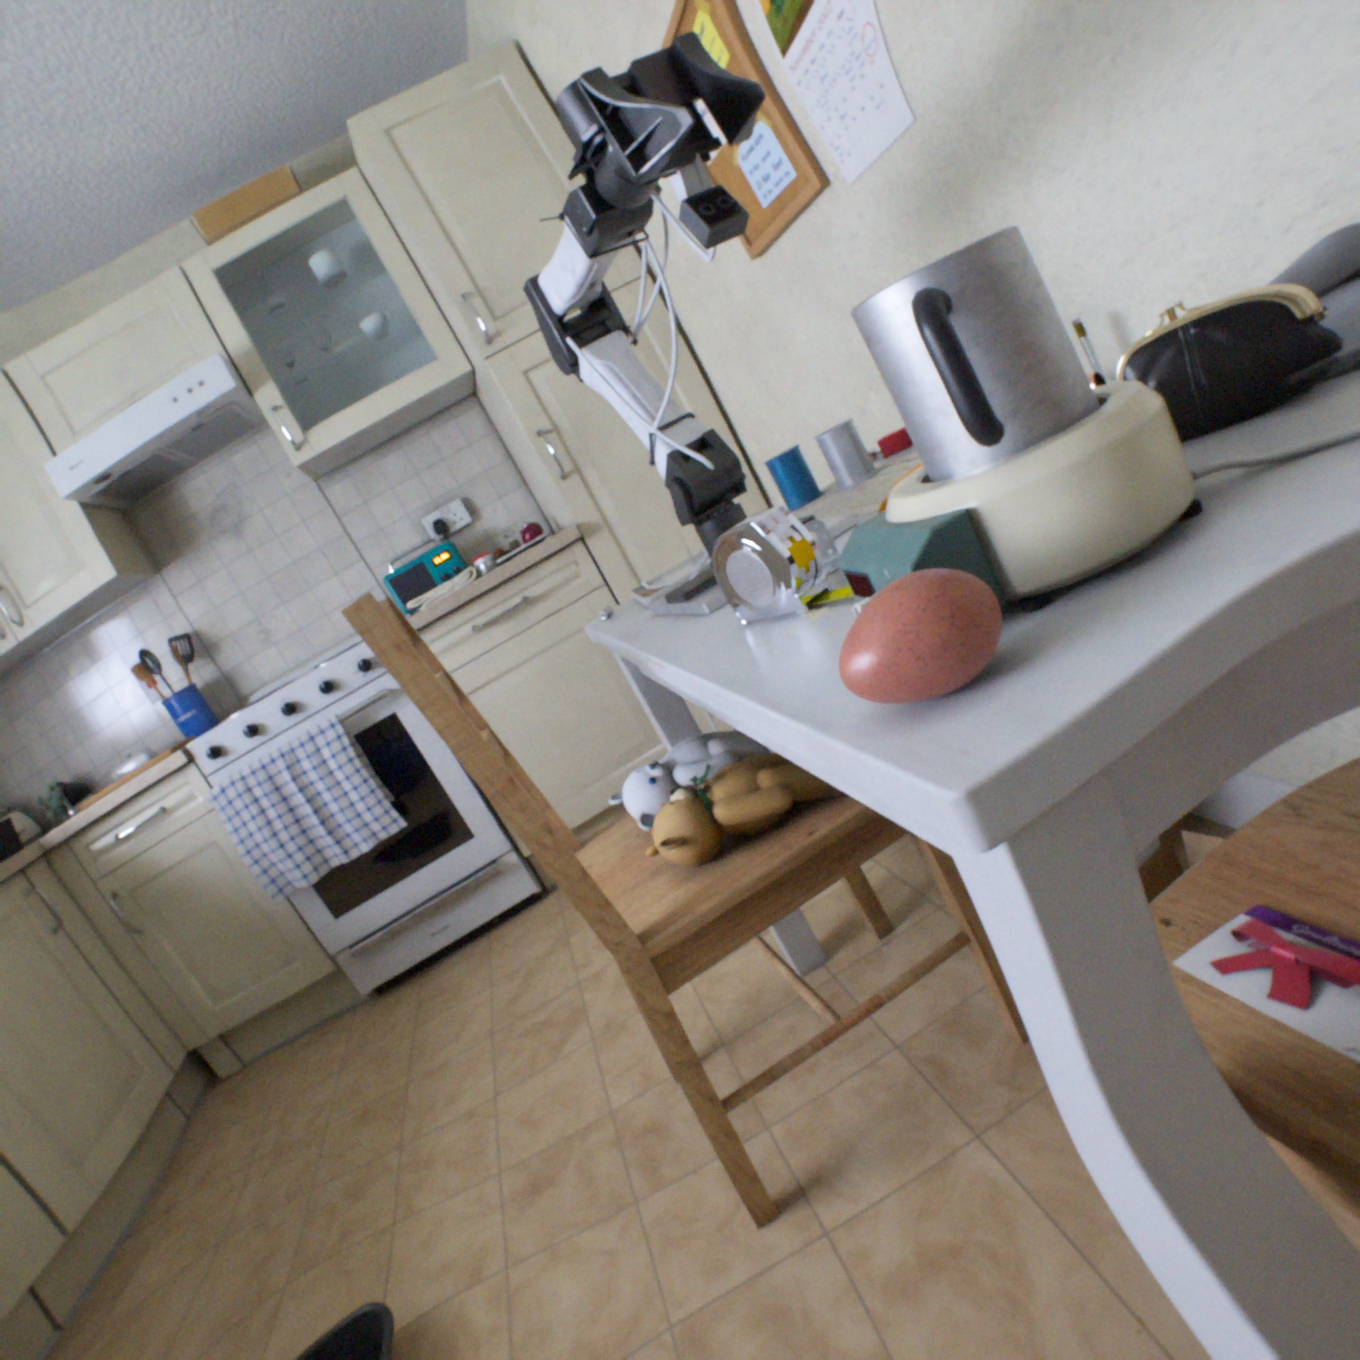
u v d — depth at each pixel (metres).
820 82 1.094
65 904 2.020
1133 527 0.373
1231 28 0.715
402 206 1.975
